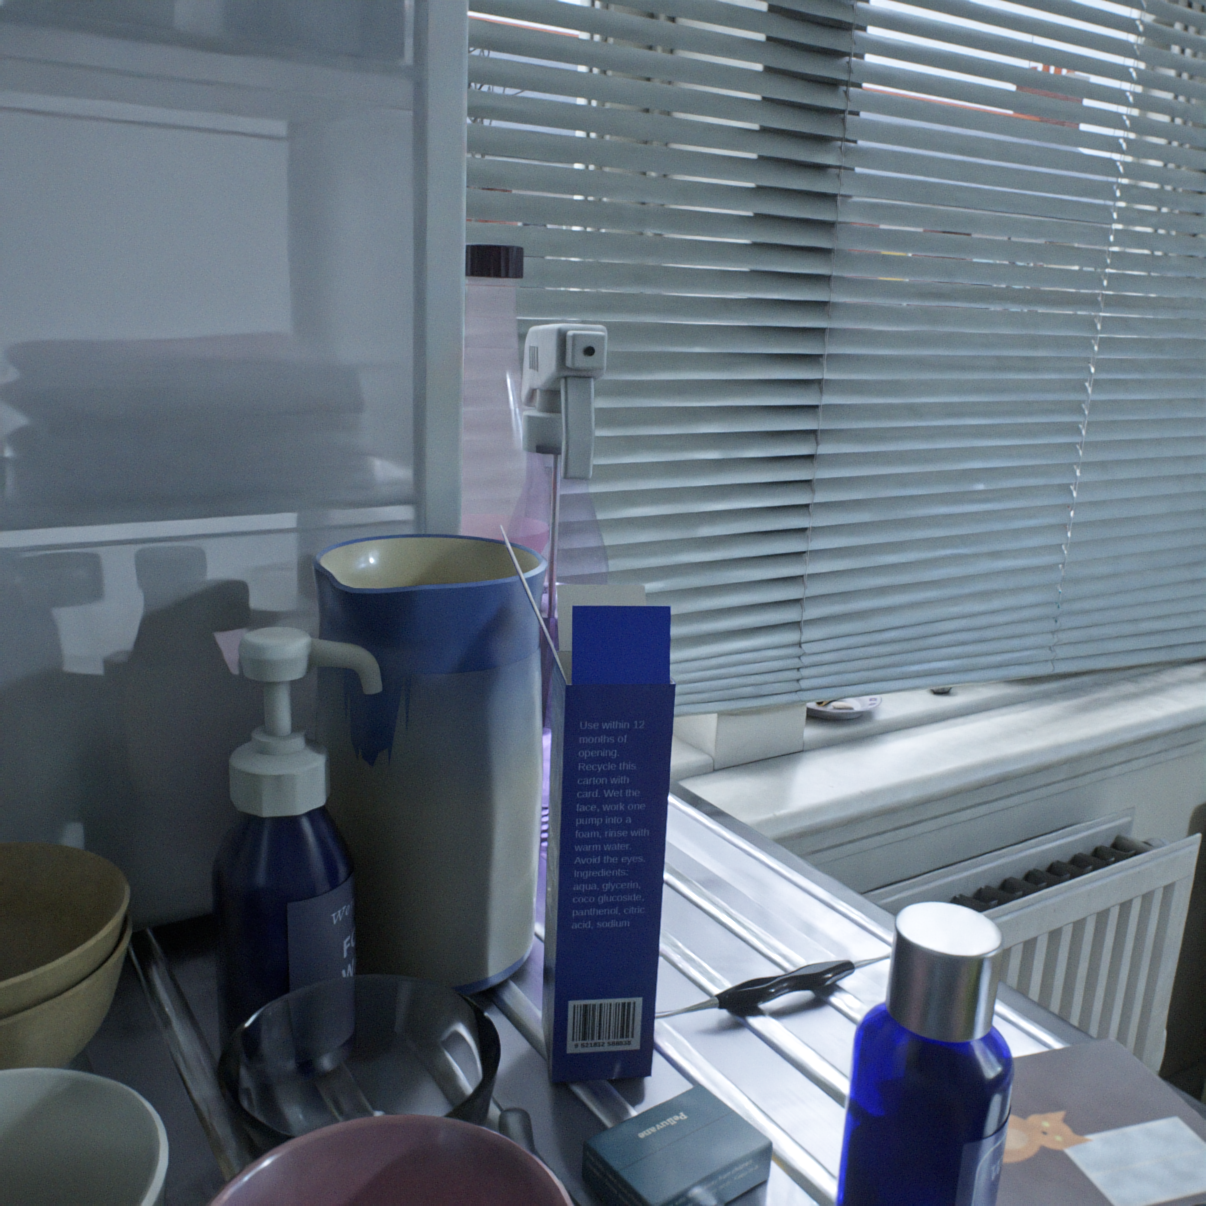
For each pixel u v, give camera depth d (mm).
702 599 988
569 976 413
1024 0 1022
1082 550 1261
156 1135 289
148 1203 268
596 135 1027
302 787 395
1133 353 1223
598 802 397
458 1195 293
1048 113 1070
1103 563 1291
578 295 863
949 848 1226
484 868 456
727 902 562
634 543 945
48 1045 367
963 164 1039
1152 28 1126
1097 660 1325
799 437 1009
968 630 1192
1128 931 1211
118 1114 304
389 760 437
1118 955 1218
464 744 439
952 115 1012
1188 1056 1646
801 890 570
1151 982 1273
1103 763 1314
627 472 920
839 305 1002
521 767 460
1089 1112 415
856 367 1020
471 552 504
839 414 1025
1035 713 1271
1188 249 1233
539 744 474
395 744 435
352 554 485
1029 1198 375
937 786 1089
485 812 449
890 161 986
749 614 1023
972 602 1184
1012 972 1110
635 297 890
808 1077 436
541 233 834
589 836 400
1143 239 1193
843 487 1047
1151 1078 433
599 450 898
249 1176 273
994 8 1019
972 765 1123
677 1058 441
